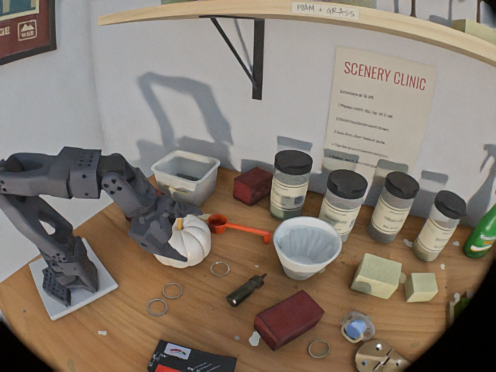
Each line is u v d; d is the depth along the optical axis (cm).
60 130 76.7
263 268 39.9
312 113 53.7
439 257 35.2
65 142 79.5
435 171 43.1
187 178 61.3
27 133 64.7
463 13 29.1
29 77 61.5
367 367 19.6
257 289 35.9
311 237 40.4
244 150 65.6
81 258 27.8
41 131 69.7
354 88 46.9
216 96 63.7
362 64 44.3
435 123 40.4
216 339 27.6
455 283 28.1
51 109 71.8
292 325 25.2
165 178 53.8
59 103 74.3
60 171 22.0
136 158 89.2
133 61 73.0
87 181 22.4
